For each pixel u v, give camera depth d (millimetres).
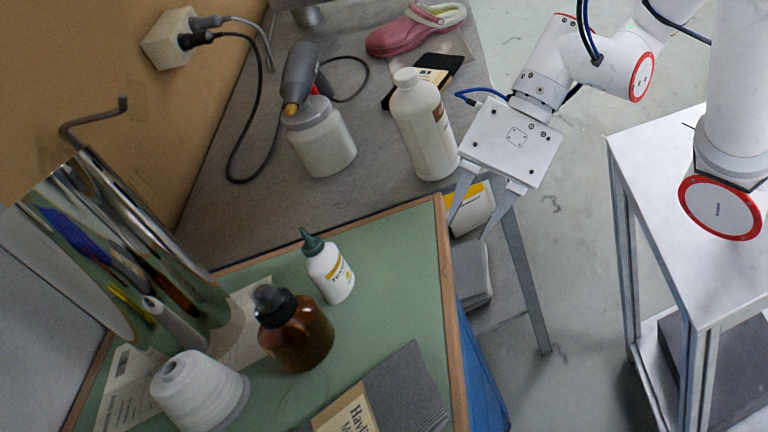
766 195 611
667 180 838
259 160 980
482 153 662
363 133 1037
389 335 657
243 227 853
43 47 695
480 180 950
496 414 1065
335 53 1282
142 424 579
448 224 637
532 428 1267
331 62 1250
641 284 1576
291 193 912
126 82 837
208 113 1053
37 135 652
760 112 537
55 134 678
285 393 603
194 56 1056
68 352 618
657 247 736
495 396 1118
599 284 1579
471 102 695
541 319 1306
